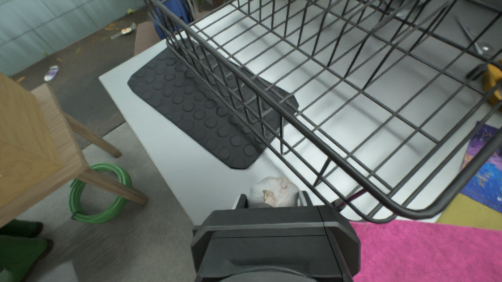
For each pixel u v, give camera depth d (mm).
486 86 293
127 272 1025
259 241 137
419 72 321
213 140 300
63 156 717
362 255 222
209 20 428
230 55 344
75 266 1060
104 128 1424
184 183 280
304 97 322
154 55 398
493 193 237
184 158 296
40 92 866
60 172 690
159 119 331
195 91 343
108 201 1194
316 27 388
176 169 290
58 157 708
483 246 215
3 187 620
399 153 269
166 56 387
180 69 369
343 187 258
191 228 1085
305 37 379
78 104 1544
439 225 227
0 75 737
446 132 275
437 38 319
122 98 358
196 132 308
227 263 122
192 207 265
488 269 207
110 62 1713
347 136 287
